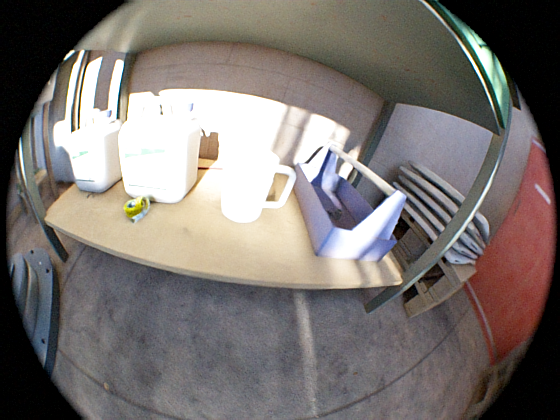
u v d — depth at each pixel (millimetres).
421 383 235
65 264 182
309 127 574
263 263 292
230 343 308
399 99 350
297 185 544
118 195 284
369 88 408
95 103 235
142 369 166
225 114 506
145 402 104
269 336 350
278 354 317
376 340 392
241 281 261
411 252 567
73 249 235
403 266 636
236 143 594
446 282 368
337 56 267
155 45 173
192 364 235
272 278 273
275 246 335
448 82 96
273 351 321
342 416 188
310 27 155
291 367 296
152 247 232
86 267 241
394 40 92
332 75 420
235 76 406
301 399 230
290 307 432
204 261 254
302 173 512
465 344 344
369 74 296
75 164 163
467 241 283
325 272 319
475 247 316
